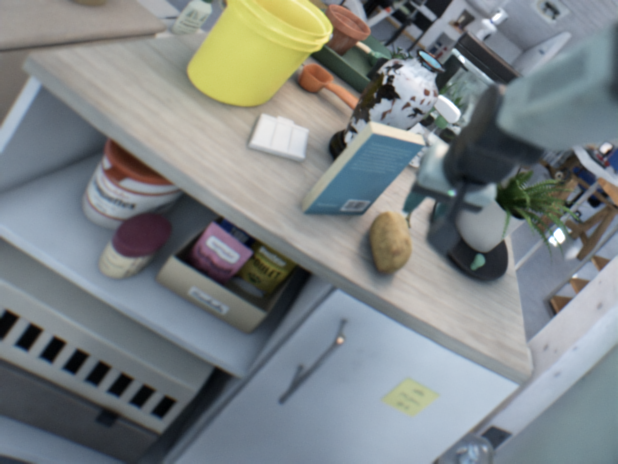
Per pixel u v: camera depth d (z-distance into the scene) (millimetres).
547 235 1644
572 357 955
